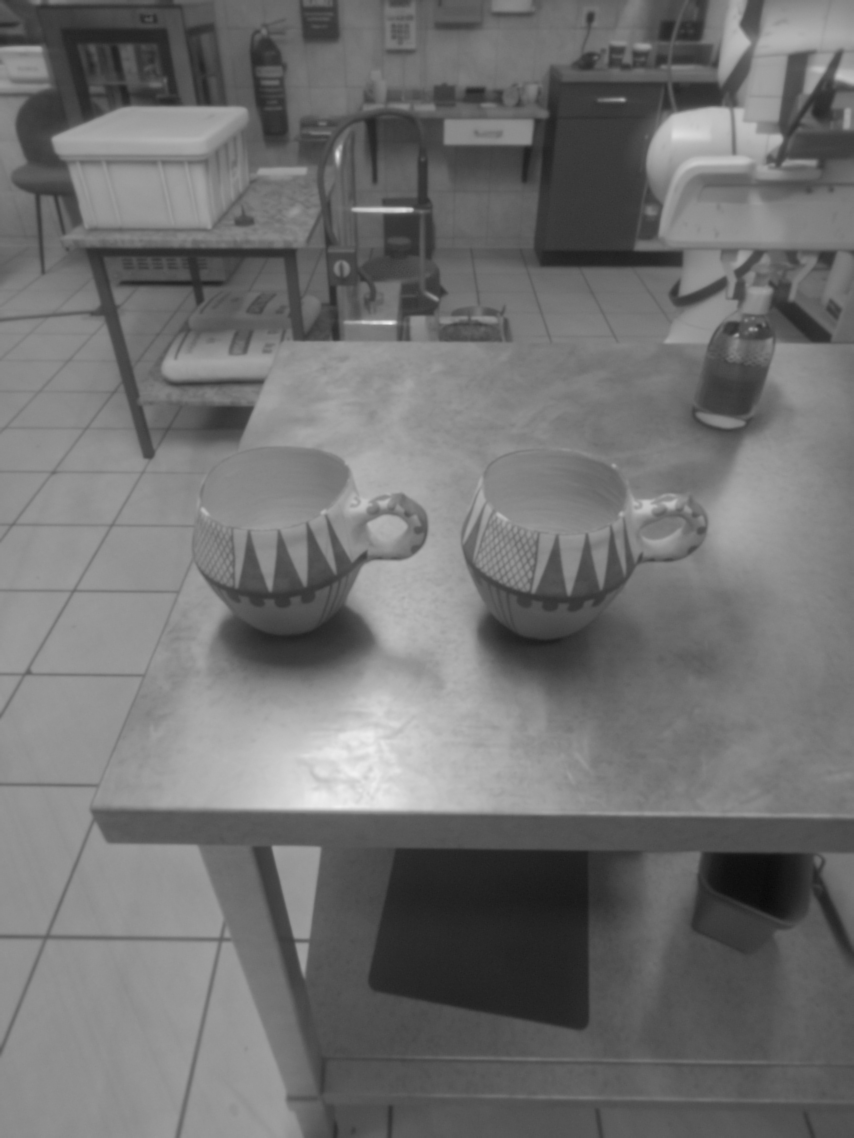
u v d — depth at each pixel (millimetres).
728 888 1054
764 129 616
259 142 4081
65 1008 1154
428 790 428
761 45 591
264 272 4047
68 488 2332
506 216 4305
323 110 3979
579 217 3897
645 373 880
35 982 1184
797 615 546
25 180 3728
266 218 2154
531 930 1011
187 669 504
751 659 510
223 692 487
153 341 3282
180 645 522
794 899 918
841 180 621
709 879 1064
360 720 469
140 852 1360
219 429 2640
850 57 563
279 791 428
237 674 500
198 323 2707
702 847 435
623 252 4064
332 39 3779
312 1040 795
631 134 3650
